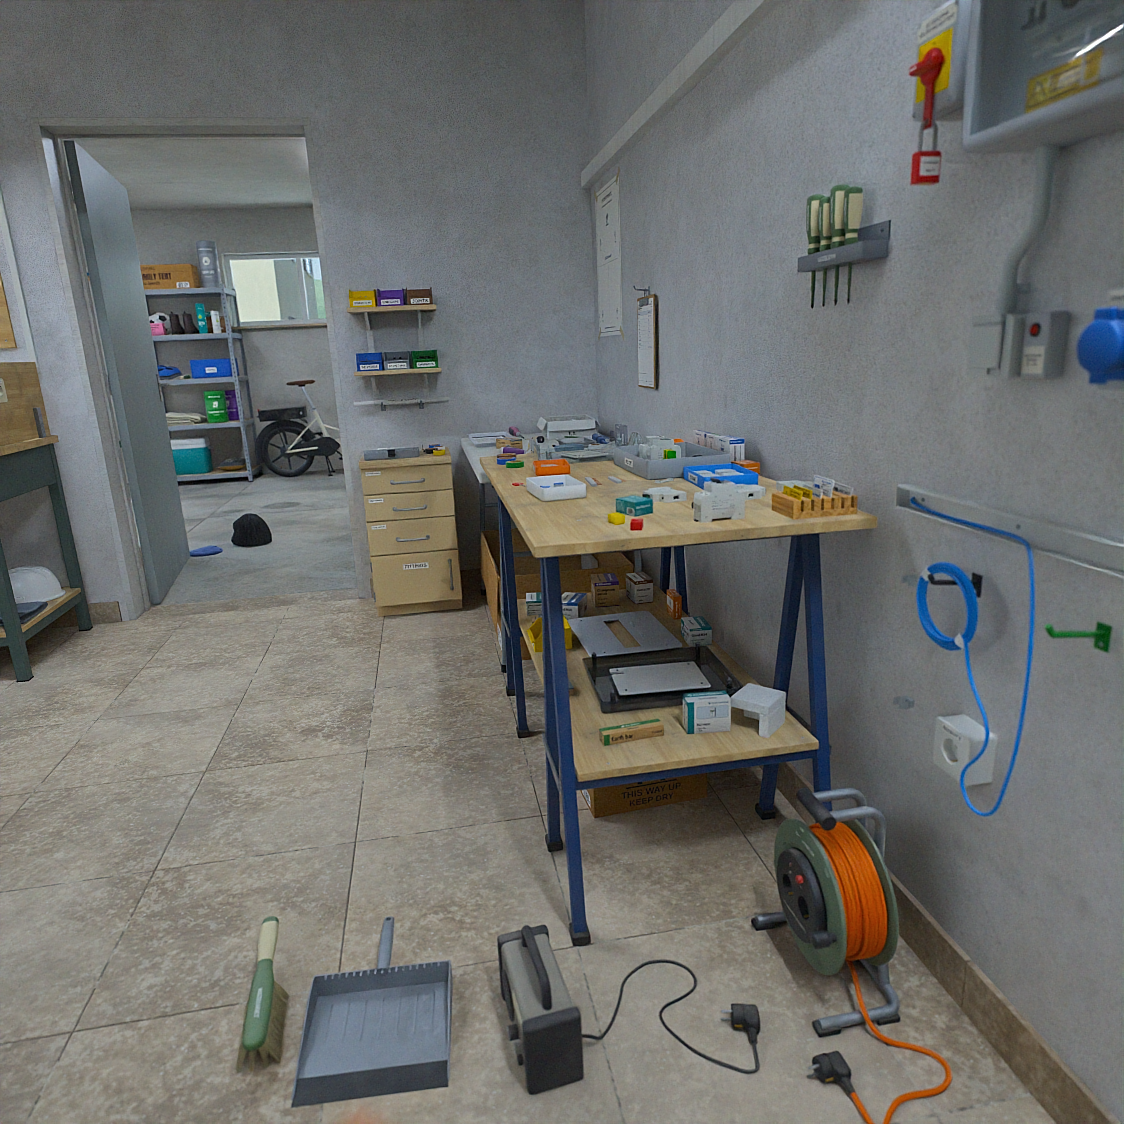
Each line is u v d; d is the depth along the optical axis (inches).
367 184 130.59
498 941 53.46
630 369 121.46
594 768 58.60
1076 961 42.56
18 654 114.33
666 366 103.71
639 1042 50.96
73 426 131.84
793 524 53.91
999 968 48.83
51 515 134.68
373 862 70.38
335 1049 51.29
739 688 70.95
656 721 63.35
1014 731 45.69
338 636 128.21
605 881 66.46
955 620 50.04
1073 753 41.49
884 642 58.31
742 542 83.46
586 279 140.58
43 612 121.76
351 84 126.58
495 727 94.64
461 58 128.42
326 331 310.49
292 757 89.72
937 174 44.06
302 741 93.38
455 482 145.47
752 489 63.27
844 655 64.31
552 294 140.19
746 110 73.31
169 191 260.60
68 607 130.38
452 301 137.51
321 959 59.27
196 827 76.98
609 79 118.66
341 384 137.68
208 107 123.91
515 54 129.66
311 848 72.84
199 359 304.93
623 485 71.77
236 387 290.82
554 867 68.57
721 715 62.84
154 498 155.37
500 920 62.47
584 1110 46.58
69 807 81.55
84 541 136.65
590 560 136.46
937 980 54.65
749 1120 45.52
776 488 66.33
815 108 61.24
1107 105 31.66
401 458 129.33
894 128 51.74
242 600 150.12
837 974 55.65
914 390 52.10
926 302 50.09
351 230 131.88
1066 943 43.16
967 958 51.55
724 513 55.66
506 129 132.22
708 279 86.38
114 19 118.95
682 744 61.51
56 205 124.09
